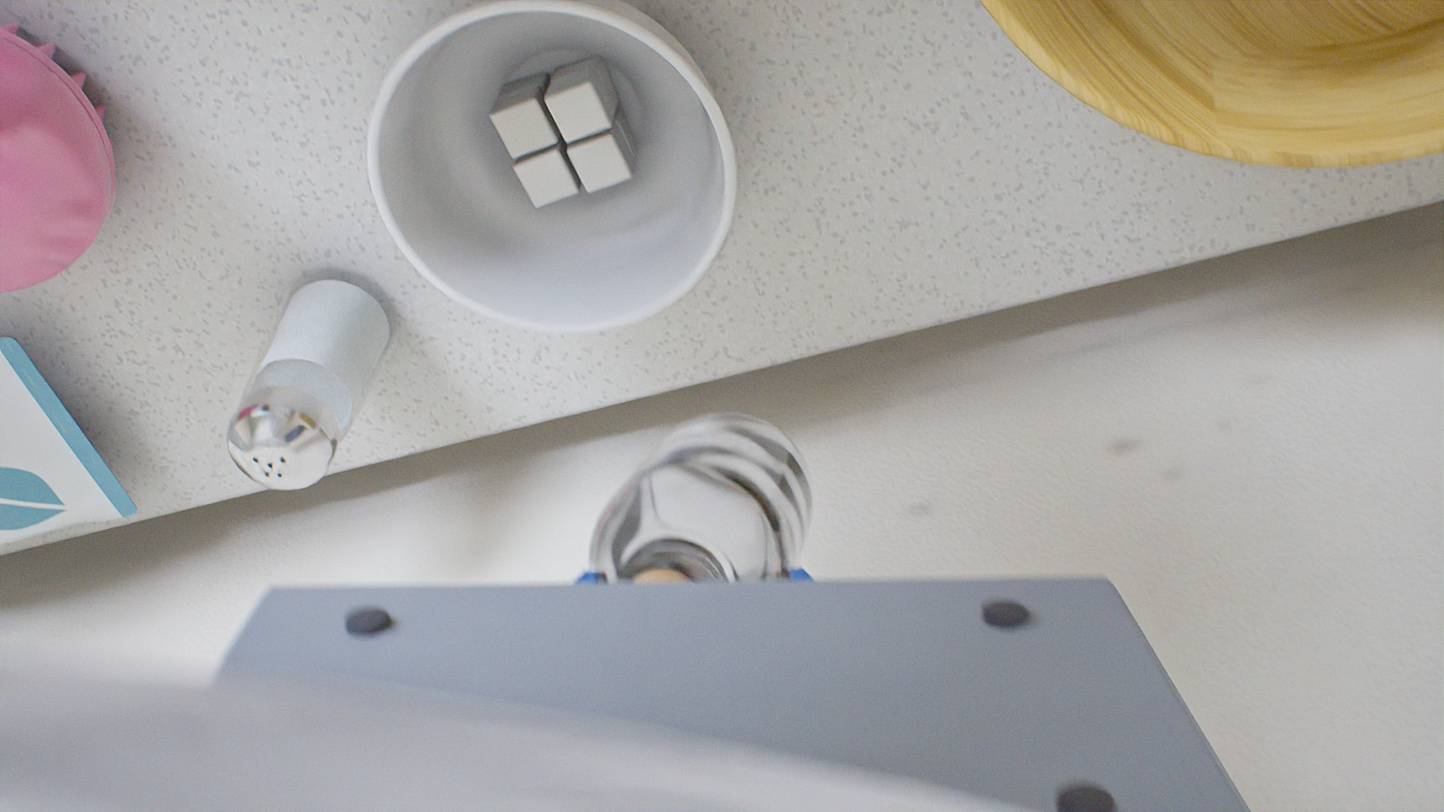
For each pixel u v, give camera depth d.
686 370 0.547
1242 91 0.418
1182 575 0.426
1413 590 0.394
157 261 0.533
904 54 0.470
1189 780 0.167
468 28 0.449
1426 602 0.390
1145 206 0.496
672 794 0.055
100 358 0.560
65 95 0.462
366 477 0.619
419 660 0.196
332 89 0.489
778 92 0.480
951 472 0.496
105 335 0.554
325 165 0.506
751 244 0.514
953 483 0.491
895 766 0.170
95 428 0.580
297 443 0.470
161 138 0.503
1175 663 0.401
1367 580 0.402
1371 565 0.406
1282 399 0.470
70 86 0.466
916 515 0.485
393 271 0.529
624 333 0.539
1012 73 0.471
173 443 0.582
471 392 0.559
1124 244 0.505
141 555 0.629
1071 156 0.487
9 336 0.557
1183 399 0.486
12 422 0.546
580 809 0.050
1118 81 0.406
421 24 0.474
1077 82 0.397
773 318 0.531
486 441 0.610
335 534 0.592
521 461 0.589
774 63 0.474
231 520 0.628
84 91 0.495
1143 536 0.443
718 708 0.183
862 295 0.523
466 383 0.556
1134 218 0.499
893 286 0.520
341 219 0.518
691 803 0.054
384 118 0.440
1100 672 0.190
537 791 0.051
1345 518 0.422
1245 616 0.406
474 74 0.469
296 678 0.192
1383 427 0.446
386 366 0.554
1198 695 0.391
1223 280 0.530
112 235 0.527
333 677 0.192
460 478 0.594
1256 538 0.428
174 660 0.560
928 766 0.170
